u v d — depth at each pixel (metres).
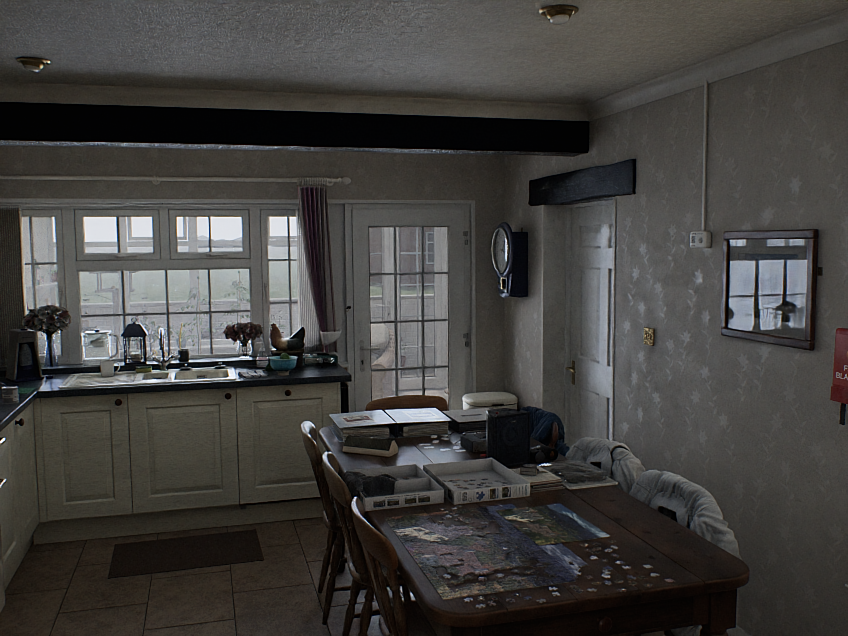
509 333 5.738
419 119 4.198
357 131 4.120
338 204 5.536
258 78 3.590
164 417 4.698
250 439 4.843
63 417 4.554
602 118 4.311
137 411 4.654
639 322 4.015
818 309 2.835
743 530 3.277
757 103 3.108
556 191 4.860
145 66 3.322
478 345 5.788
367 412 4.205
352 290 5.562
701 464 3.545
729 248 3.284
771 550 3.115
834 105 2.729
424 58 3.225
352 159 5.430
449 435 3.997
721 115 3.326
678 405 3.705
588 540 2.577
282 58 3.207
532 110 4.339
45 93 3.698
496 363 5.838
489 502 2.964
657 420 3.883
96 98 3.764
